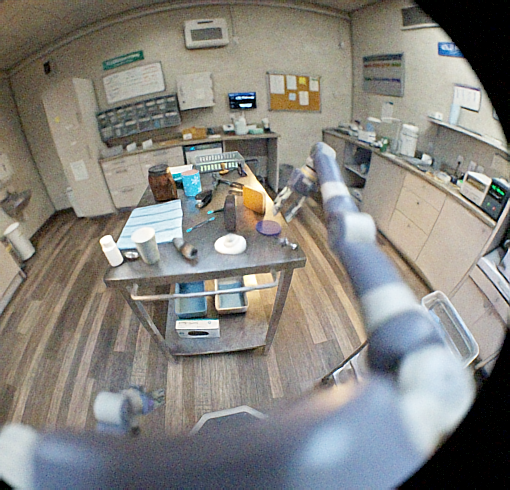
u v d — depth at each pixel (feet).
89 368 3.818
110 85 7.400
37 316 5.092
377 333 0.569
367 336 0.657
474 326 1.918
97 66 6.734
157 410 3.080
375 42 4.426
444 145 3.502
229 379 3.517
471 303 2.158
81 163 7.919
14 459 0.211
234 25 5.942
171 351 3.555
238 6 5.323
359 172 7.202
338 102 7.943
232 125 8.242
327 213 1.355
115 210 9.816
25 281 6.532
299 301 4.772
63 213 11.468
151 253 2.154
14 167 7.666
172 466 0.220
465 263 2.470
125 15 5.317
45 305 5.471
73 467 0.189
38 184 9.669
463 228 2.522
